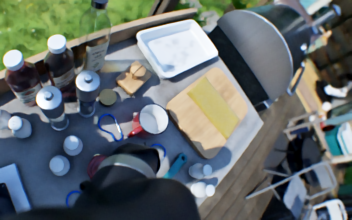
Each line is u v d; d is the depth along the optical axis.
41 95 0.277
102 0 0.285
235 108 0.710
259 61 0.758
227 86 0.730
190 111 0.605
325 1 1.949
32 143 0.385
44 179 0.373
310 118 2.991
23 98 0.354
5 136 0.356
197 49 0.748
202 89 0.645
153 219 0.071
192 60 0.712
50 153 0.399
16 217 0.060
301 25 0.903
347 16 2.976
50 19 1.720
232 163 0.641
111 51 0.568
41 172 0.375
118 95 0.532
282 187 2.037
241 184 1.757
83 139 0.449
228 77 0.784
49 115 0.304
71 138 0.367
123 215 0.068
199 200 0.537
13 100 0.389
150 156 0.241
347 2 2.821
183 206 0.096
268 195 1.888
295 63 0.699
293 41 0.706
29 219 0.060
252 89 0.866
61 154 0.411
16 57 0.261
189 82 0.671
